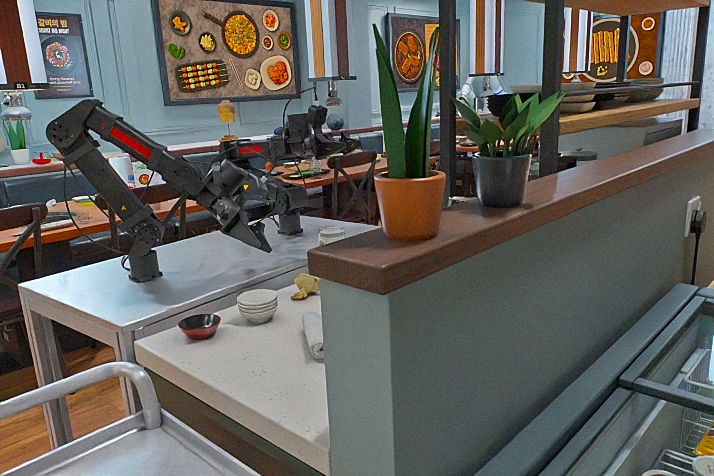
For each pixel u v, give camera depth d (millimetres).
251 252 1459
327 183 3808
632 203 1046
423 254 578
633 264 1102
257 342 976
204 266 1357
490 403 741
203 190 1262
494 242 681
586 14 6989
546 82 993
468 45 8595
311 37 4152
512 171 739
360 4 6152
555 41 967
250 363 901
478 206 775
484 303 692
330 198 4381
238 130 5813
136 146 1201
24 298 1278
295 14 6129
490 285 697
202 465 738
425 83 605
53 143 1149
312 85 6421
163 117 5202
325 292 615
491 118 1181
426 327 607
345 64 4167
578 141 1594
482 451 744
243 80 5690
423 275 583
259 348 952
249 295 1090
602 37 7692
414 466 628
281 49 5978
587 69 7219
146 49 4998
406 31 7400
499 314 725
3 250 2440
